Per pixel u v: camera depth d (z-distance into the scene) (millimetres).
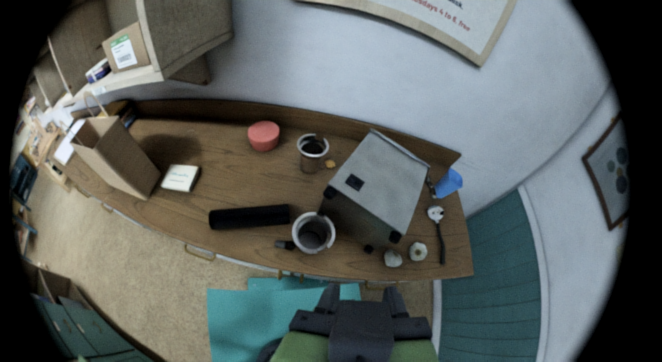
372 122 547
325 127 574
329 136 595
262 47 368
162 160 442
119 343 347
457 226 482
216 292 392
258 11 282
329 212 396
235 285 1017
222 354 296
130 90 430
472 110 412
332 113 540
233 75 441
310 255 383
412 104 460
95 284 579
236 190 437
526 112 322
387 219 292
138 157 312
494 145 492
